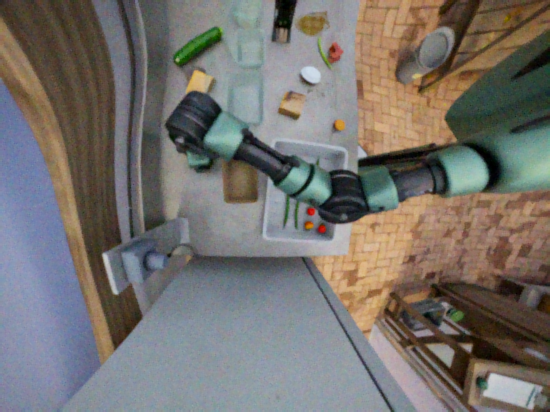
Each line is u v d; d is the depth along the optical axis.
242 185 0.476
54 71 0.218
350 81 0.466
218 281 0.580
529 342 1.142
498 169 0.163
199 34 0.405
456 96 1.354
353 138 0.504
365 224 1.537
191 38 0.406
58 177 0.228
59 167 0.225
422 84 1.310
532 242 1.771
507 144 0.157
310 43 0.433
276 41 0.425
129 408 0.202
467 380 0.983
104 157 0.298
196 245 0.533
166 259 0.301
